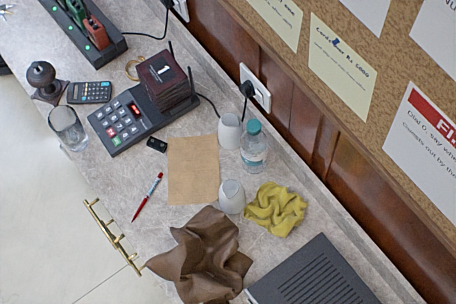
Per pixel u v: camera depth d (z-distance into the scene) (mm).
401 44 769
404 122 884
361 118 1001
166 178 1485
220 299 1356
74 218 2409
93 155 1520
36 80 1499
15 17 1708
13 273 2331
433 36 699
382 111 925
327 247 1317
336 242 1400
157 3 1600
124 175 1494
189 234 1355
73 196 2447
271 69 1255
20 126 2589
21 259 2352
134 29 1667
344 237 1403
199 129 1533
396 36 768
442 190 907
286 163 1468
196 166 1492
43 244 2372
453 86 726
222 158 1498
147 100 1536
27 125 2589
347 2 817
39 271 2329
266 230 1420
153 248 1416
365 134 1027
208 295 1288
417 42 735
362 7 793
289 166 1462
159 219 1444
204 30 1516
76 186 2464
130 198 1469
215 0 1318
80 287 2296
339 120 1080
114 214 1455
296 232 1414
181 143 1519
